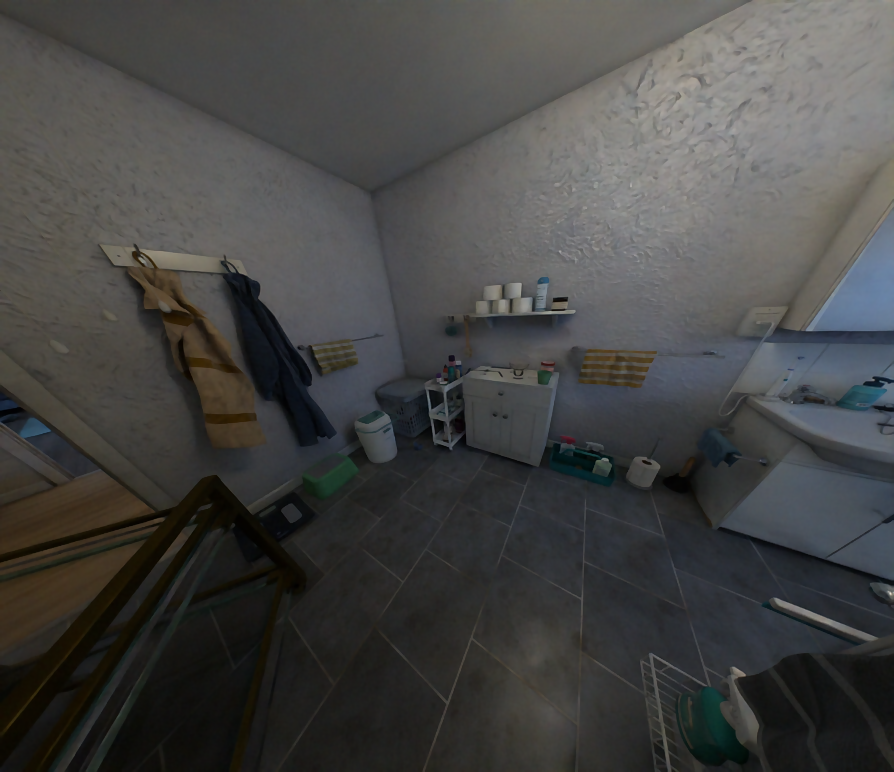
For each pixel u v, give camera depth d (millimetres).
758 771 368
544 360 1363
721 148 731
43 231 632
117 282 745
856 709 212
